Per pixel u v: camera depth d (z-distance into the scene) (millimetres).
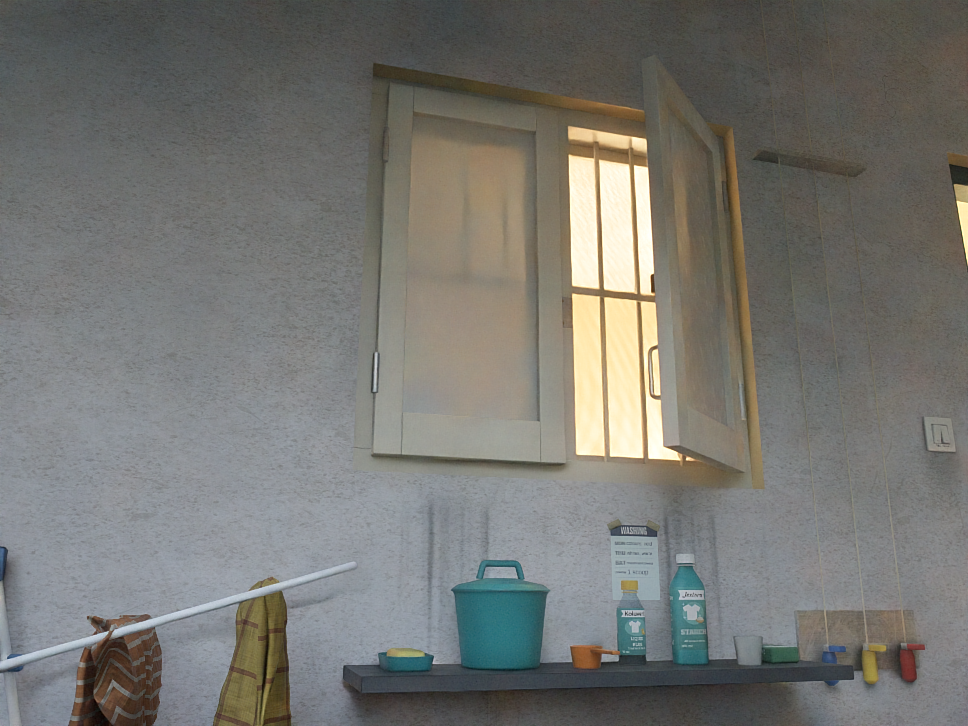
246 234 1642
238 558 1478
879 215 2123
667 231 1624
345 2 1850
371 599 1523
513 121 1897
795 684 1710
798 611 1744
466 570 1585
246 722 1055
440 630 1542
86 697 967
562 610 1616
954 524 1930
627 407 5366
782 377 1905
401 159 1792
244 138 1696
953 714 1795
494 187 1855
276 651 1032
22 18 1633
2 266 1498
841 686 1738
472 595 1417
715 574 1726
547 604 1611
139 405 1501
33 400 1453
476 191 1840
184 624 1425
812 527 1821
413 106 1836
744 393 1914
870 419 1943
